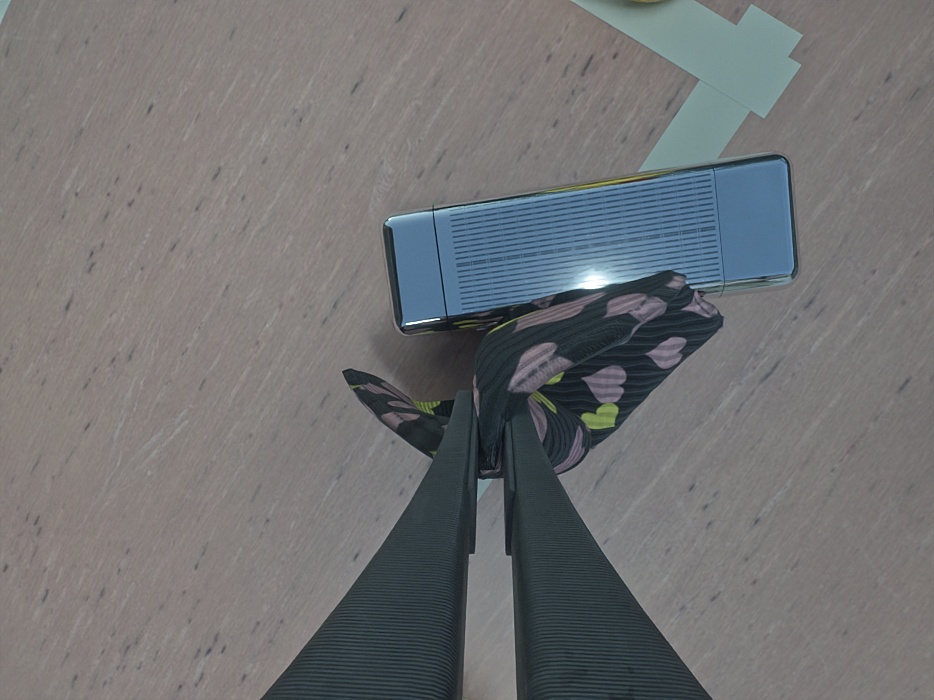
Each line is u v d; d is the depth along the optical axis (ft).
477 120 0.642
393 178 0.661
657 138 0.620
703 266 0.548
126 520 0.752
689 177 0.542
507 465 0.245
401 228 0.582
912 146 0.589
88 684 0.785
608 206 0.554
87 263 0.722
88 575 0.768
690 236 0.547
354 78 0.655
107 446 0.744
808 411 0.628
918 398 0.612
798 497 0.638
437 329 0.596
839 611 0.645
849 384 0.620
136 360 0.727
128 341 0.725
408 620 0.164
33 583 0.780
